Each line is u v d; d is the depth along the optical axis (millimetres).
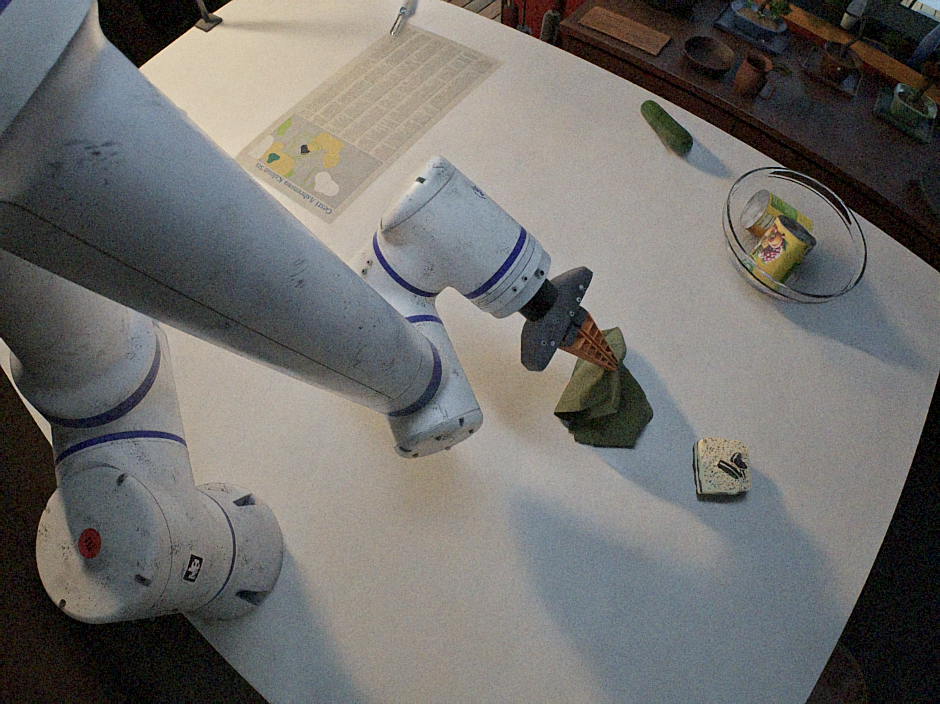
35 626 1349
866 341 776
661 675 603
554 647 624
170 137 164
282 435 744
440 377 477
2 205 121
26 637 1334
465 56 1057
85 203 142
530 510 695
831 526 665
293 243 245
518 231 516
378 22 1121
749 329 791
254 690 1304
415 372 418
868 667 1253
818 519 670
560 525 686
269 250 226
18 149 109
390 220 480
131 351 455
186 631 1367
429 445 509
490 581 660
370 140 964
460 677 612
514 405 754
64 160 128
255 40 1119
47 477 1552
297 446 737
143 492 440
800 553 653
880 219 962
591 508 693
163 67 1104
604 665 612
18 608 1370
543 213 885
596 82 1017
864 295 811
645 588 649
